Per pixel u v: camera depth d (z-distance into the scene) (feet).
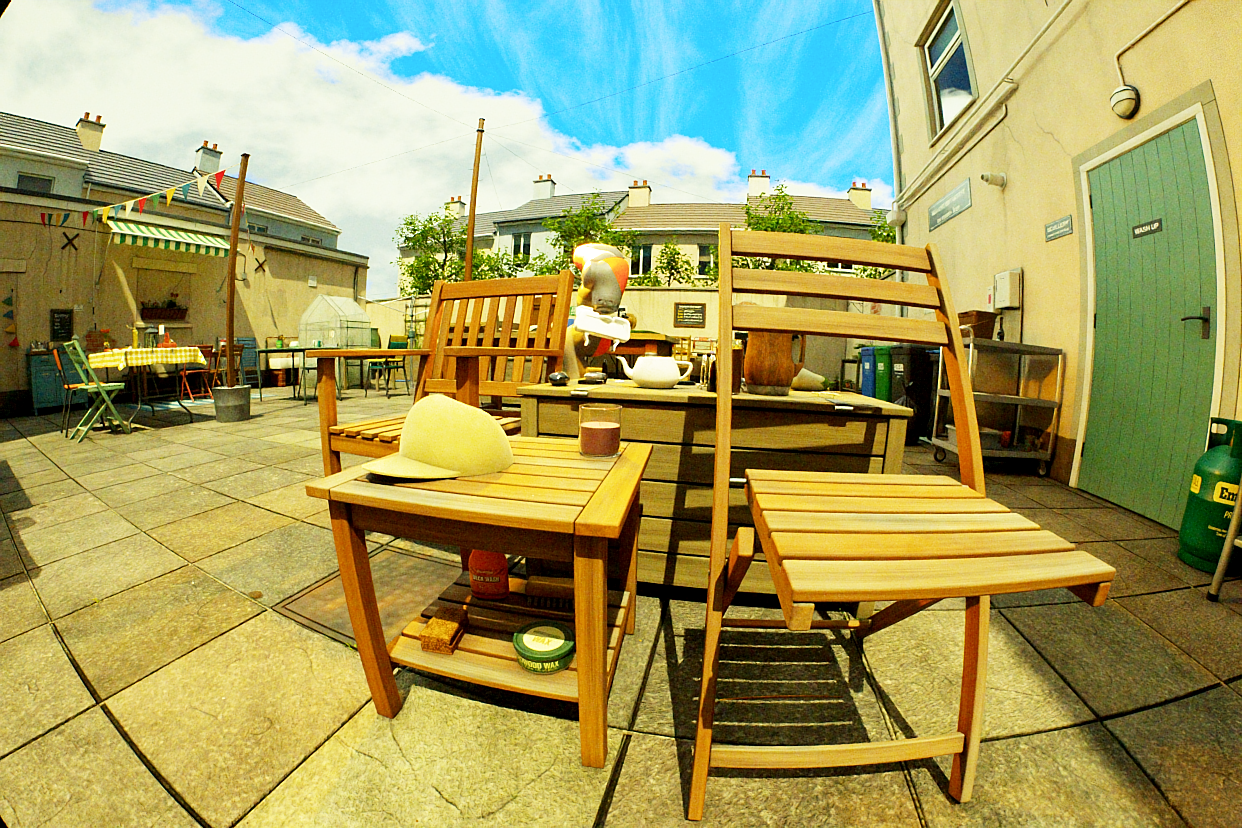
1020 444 8.401
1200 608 2.126
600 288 4.803
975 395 7.458
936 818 1.319
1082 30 4.371
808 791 1.630
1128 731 1.357
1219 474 2.599
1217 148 2.509
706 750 1.580
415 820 1.350
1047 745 1.521
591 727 1.773
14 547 1.919
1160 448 4.349
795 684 2.462
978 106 8.611
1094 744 1.389
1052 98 5.973
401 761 1.666
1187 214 3.411
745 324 2.252
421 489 1.818
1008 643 2.532
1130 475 4.998
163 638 1.911
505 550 1.710
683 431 3.258
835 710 2.189
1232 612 1.861
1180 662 1.661
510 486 1.921
